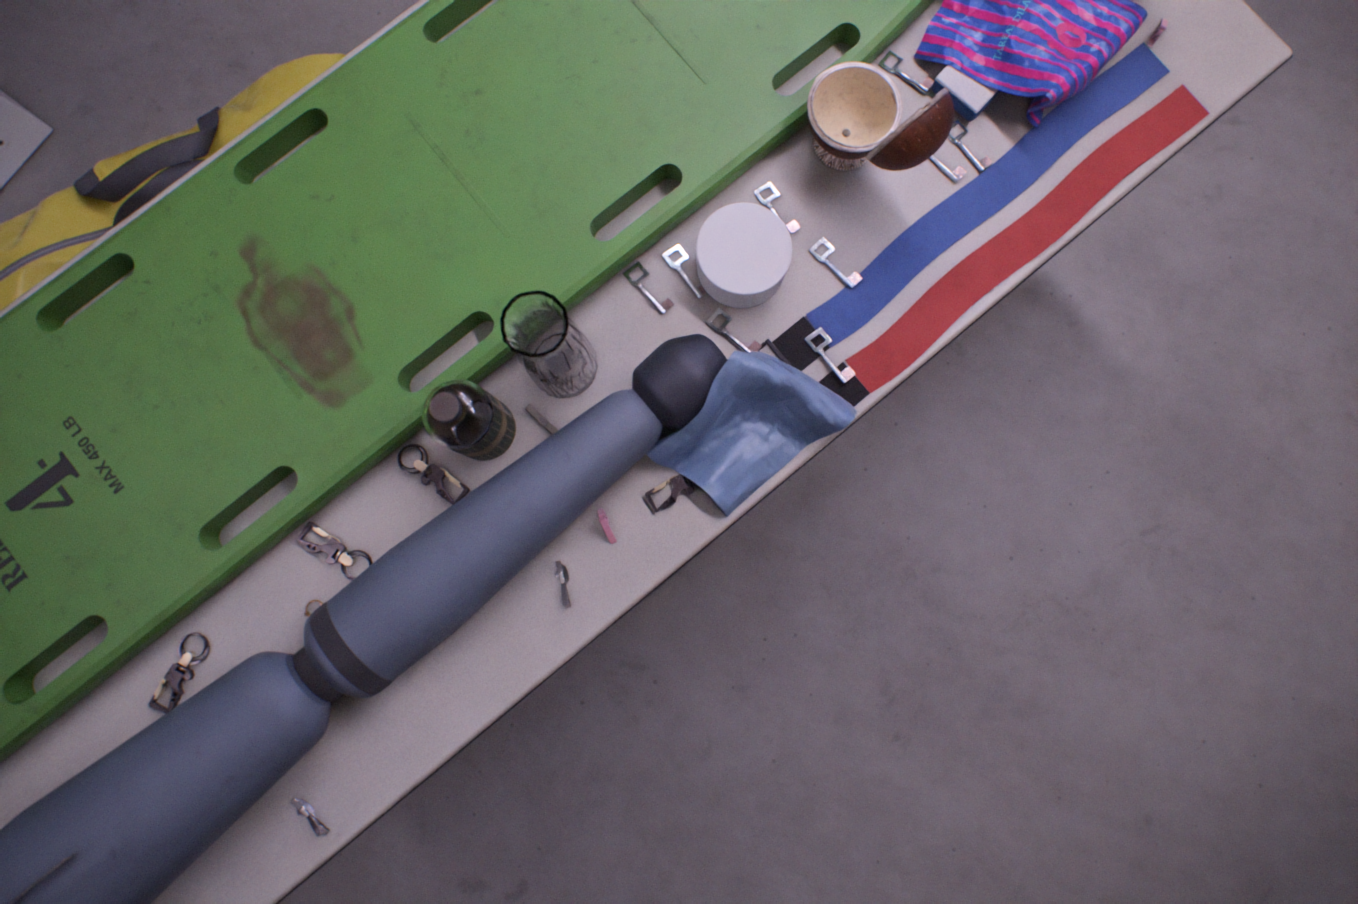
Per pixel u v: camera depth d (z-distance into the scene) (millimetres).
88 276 1091
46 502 1049
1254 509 1859
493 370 1104
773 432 1099
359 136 1111
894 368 1118
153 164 1541
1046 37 1106
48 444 1058
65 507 1048
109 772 940
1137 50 1174
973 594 1834
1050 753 1792
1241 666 1817
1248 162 1961
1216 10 1188
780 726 1797
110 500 1050
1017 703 1805
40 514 1047
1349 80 1987
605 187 1104
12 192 1938
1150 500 1861
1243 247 1935
